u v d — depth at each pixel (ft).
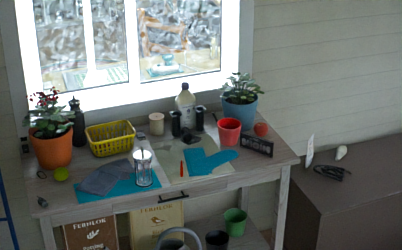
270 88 9.808
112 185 7.837
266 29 9.259
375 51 10.199
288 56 9.634
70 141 8.177
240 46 9.228
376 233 9.957
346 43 9.912
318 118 10.473
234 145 8.739
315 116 10.431
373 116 10.937
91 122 8.986
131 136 8.459
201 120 8.993
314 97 10.219
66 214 7.660
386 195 9.433
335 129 10.746
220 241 9.716
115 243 9.174
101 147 8.381
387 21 9.986
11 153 8.771
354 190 9.576
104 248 8.544
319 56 9.839
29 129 8.114
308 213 9.628
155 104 9.216
